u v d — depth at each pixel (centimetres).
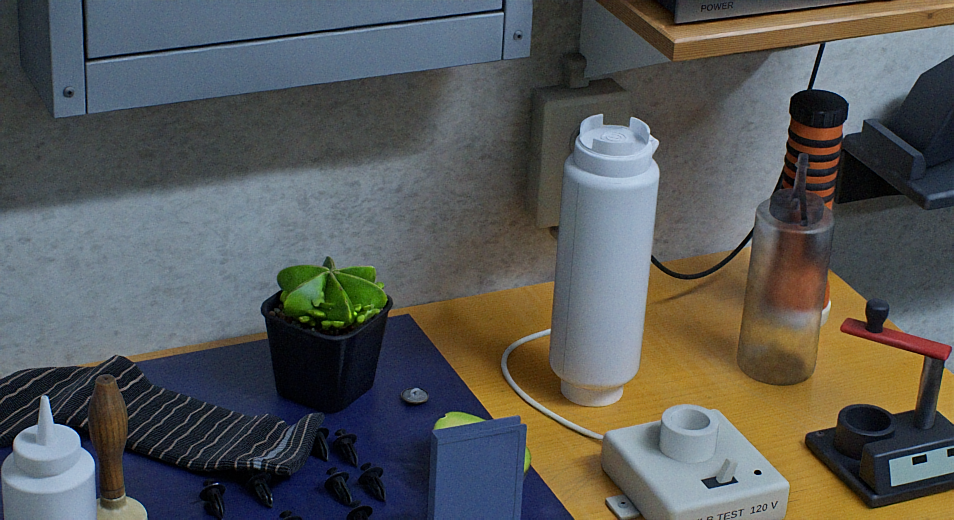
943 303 209.2
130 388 165.4
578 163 160.4
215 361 172.0
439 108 174.5
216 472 158.3
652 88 182.6
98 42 148.5
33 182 162.3
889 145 187.5
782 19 159.0
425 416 166.6
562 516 155.8
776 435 167.1
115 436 139.7
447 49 160.6
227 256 172.5
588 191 159.5
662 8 159.6
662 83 182.8
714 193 190.7
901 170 186.4
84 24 148.0
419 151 175.6
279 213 172.7
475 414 167.2
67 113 149.9
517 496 149.4
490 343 177.1
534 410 168.4
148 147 165.0
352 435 160.9
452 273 182.6
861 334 165.7
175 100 153.0
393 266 179.7
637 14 158.8
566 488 159.2
